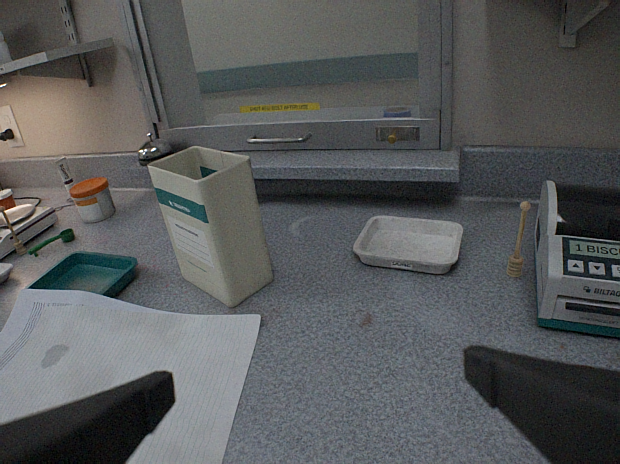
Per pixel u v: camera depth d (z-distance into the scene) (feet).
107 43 2.664
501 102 2.180
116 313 1.782
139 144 3.164
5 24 2.992
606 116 2.017
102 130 3.218
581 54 1.915
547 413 0.188
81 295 1.823
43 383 1.493
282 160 2.508
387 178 2.238
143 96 2.791
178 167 1.904
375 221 2.195
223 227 1.655
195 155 1.955
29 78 3.200
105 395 0.234
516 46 2.010
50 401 1.408
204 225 1.621
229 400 1.363
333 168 2.314
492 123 2.254
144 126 3.059
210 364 1.521
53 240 2.563
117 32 2.717
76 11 2.728
